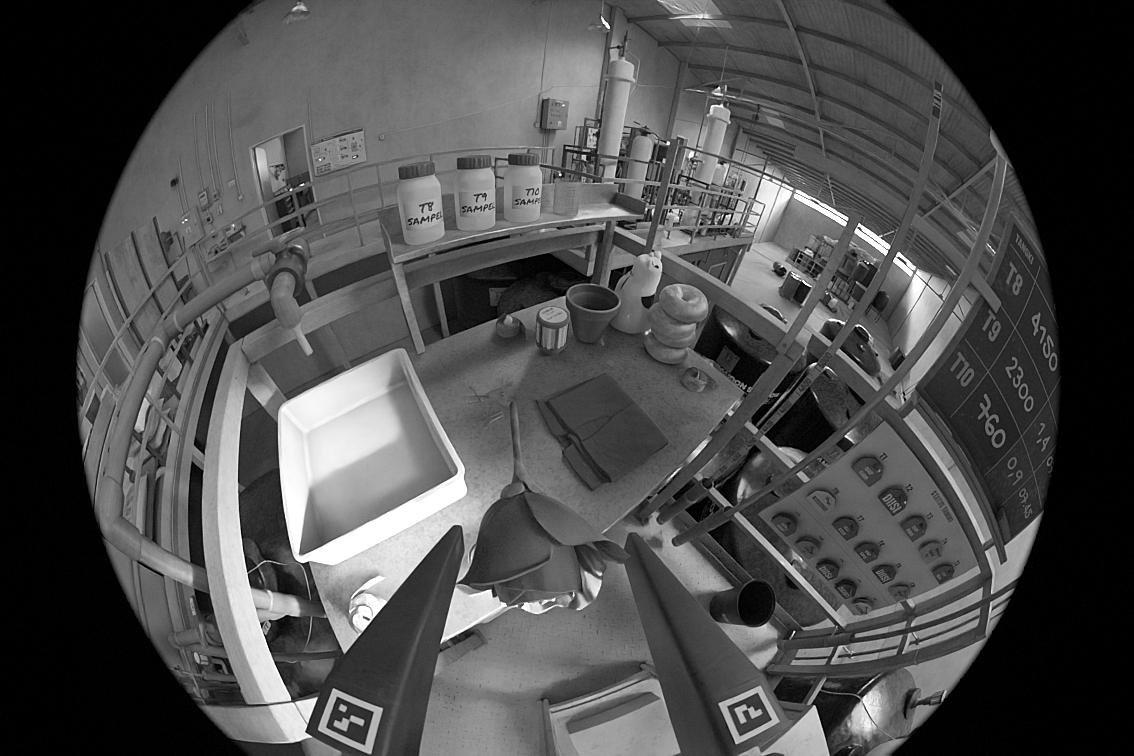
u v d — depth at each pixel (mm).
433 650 63
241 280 220
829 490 515
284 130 1733
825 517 536
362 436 397
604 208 568
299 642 528
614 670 737
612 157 2547
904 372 256
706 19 2109
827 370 3248
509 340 598
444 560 93
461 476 313
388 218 351
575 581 103
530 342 600
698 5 1815
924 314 7300
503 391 493
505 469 403
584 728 447
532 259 4357
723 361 3920
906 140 1565
